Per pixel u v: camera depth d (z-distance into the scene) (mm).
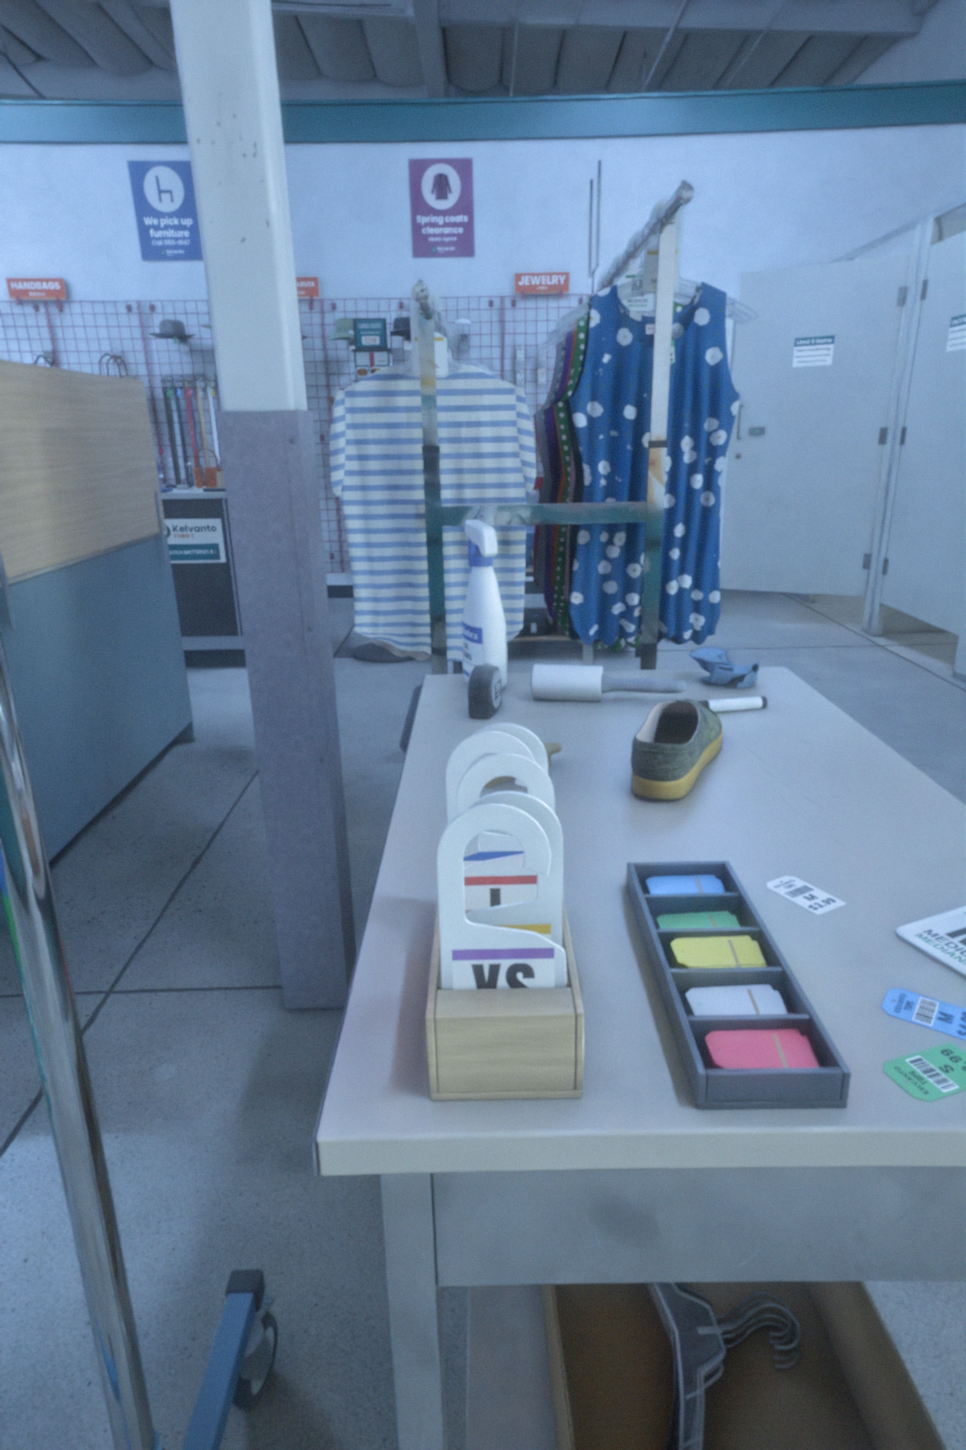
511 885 613
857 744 1089
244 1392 1096
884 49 8160
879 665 4462
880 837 844
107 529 2745
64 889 2418
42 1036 635
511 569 2062
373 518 2017
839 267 4756
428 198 5775
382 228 5833
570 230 5845
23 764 582
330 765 1719
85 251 5868
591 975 640
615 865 799
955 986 622
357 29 8496
